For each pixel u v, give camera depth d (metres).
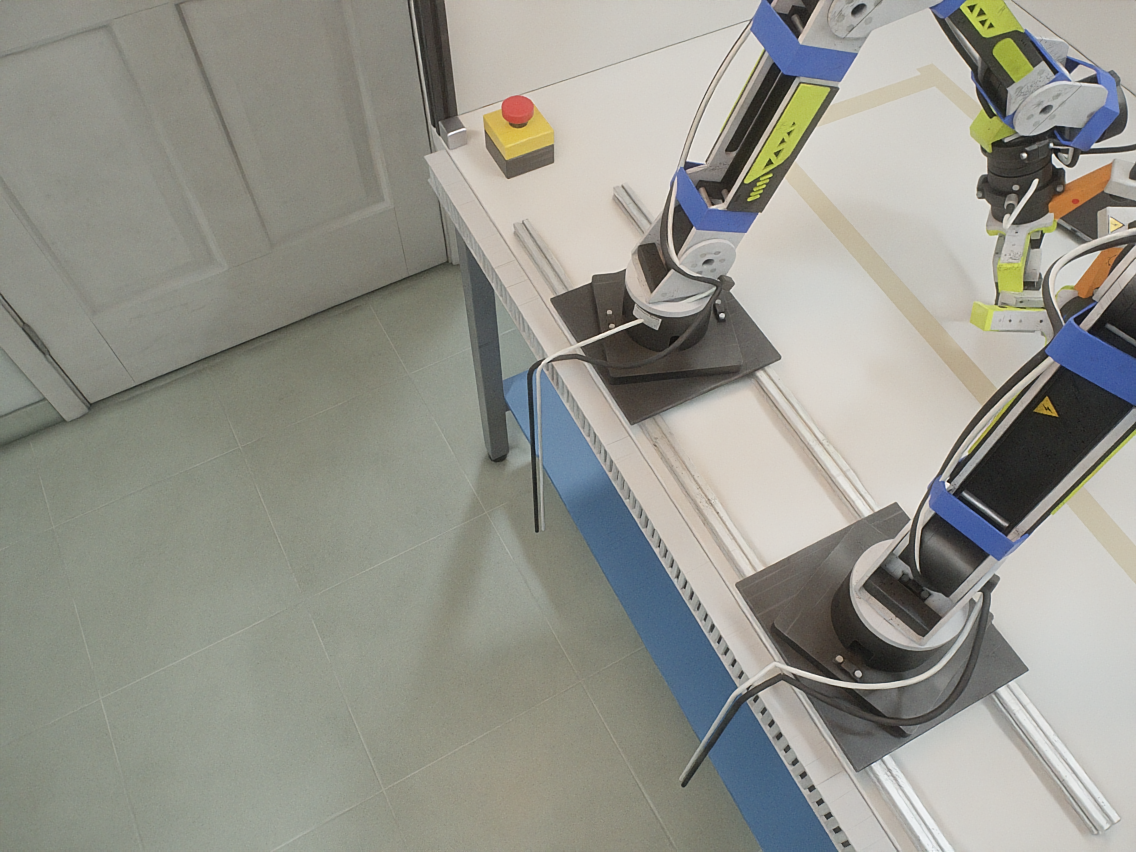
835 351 0.991
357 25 1.598
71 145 1.511
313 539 1.812
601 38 1.211
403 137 1.841
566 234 1.084
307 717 1.625
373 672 1.669
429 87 1.129
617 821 1.533
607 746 1.599
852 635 0.748
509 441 1.935
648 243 0.900
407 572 1.775
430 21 1.036
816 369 0.978
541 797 1.553
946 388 0.965
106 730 1.612
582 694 1.648
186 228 1.757
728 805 1.546
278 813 1.539
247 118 1.636
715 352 0.939
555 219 1.097
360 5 1.571
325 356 2.055
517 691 1.650
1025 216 0.876
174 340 1.957
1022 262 0.850
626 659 1.682
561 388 1.000
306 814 1.538
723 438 0.931
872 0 0.638
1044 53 0.758
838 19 0.646
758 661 0.810
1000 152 0.834
